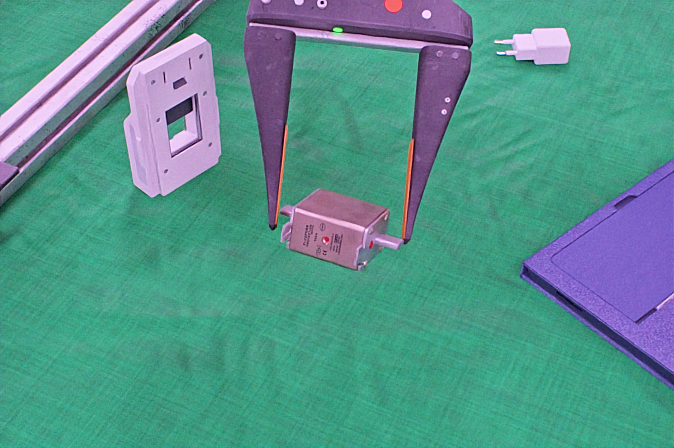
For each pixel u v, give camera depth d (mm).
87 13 1137
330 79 1054
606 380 791
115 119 1010
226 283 861
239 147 981
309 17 702
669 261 852
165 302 847
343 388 787
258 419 768
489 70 1063
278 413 771
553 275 842
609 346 814
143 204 927
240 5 1147
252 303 846
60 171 958
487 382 790
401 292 854
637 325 805
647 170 956
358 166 962
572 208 922
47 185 945
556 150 976
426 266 874
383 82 1050
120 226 908
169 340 820
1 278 866
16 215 918
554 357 807
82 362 805
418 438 756
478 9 1140
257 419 768
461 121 1006
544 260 853
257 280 863
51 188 942
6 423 766
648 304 820
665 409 773
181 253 885
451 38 708
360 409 773
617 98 1030
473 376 794
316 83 1049
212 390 786
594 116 1011
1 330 827
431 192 937
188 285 860
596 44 1094
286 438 756
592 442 753
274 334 823
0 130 935
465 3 1148
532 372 797
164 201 930
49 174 955
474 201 928
